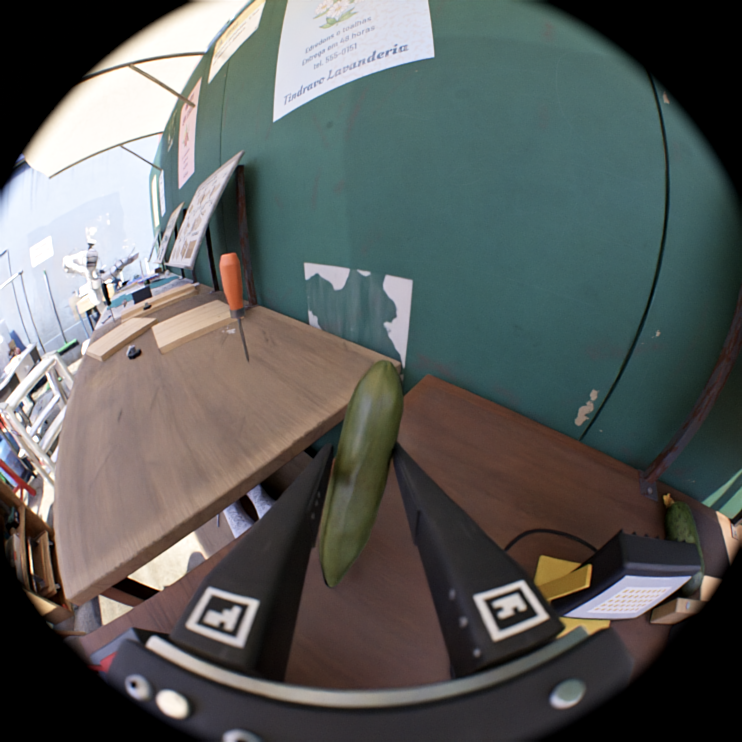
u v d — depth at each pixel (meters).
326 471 0.124
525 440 0.274
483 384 0.371
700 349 0.107
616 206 0.138
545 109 0.123
